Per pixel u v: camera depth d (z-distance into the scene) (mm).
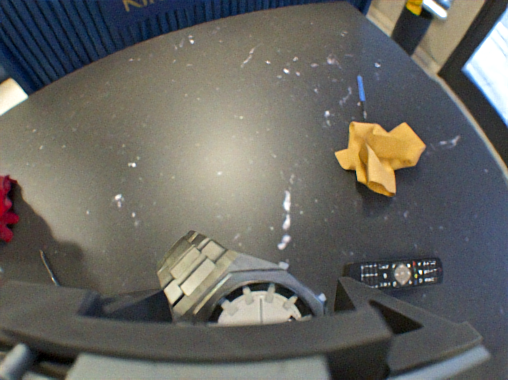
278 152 460
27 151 462
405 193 435
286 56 560
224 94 510
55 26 515
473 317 345
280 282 77
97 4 540
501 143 1286
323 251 396
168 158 453
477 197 435
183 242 96
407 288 353
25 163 451
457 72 1412
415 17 1177
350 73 546
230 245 398
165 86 520
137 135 472
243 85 520
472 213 422
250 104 500
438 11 1246
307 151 462
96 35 615
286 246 399
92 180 436
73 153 458
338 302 90
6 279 358
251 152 459
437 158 467
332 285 376
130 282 373
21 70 556
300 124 484
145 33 696
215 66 543
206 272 81
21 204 415
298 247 398
